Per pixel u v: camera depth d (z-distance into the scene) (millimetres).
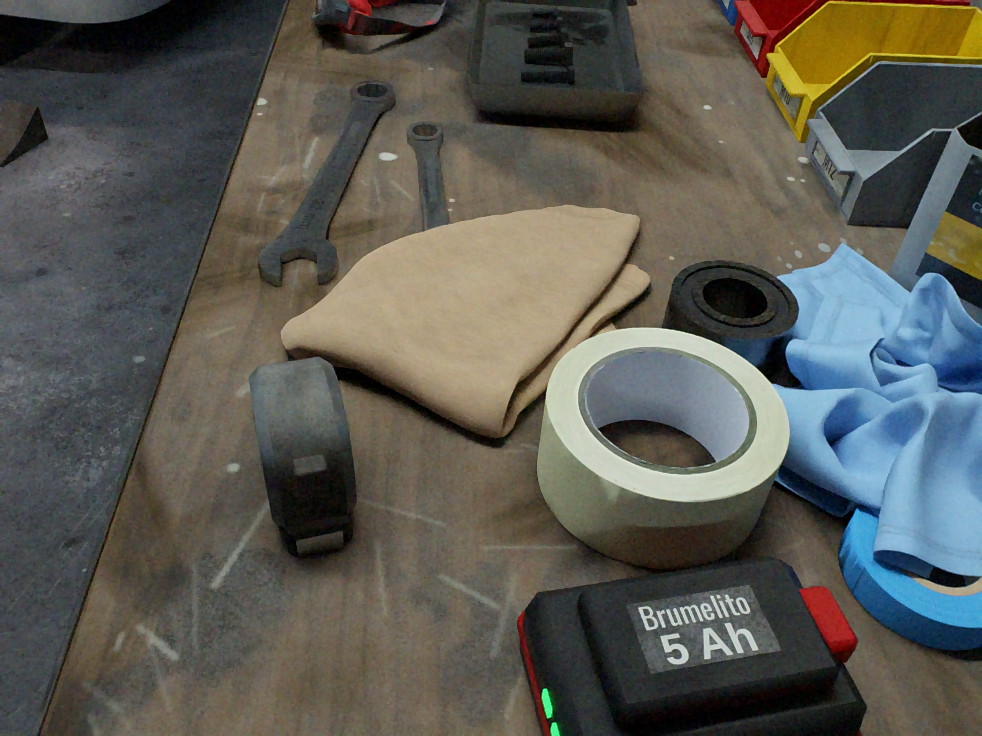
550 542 417
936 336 493
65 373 1749
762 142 715
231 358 497
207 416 464
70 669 359
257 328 517
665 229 616
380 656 370
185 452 445
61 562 1434
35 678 1290
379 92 733
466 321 504
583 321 520
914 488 397
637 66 726
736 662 315
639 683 307
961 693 372
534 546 415
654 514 383
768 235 617
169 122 2497
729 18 895
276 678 361
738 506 387
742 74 808
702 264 524
